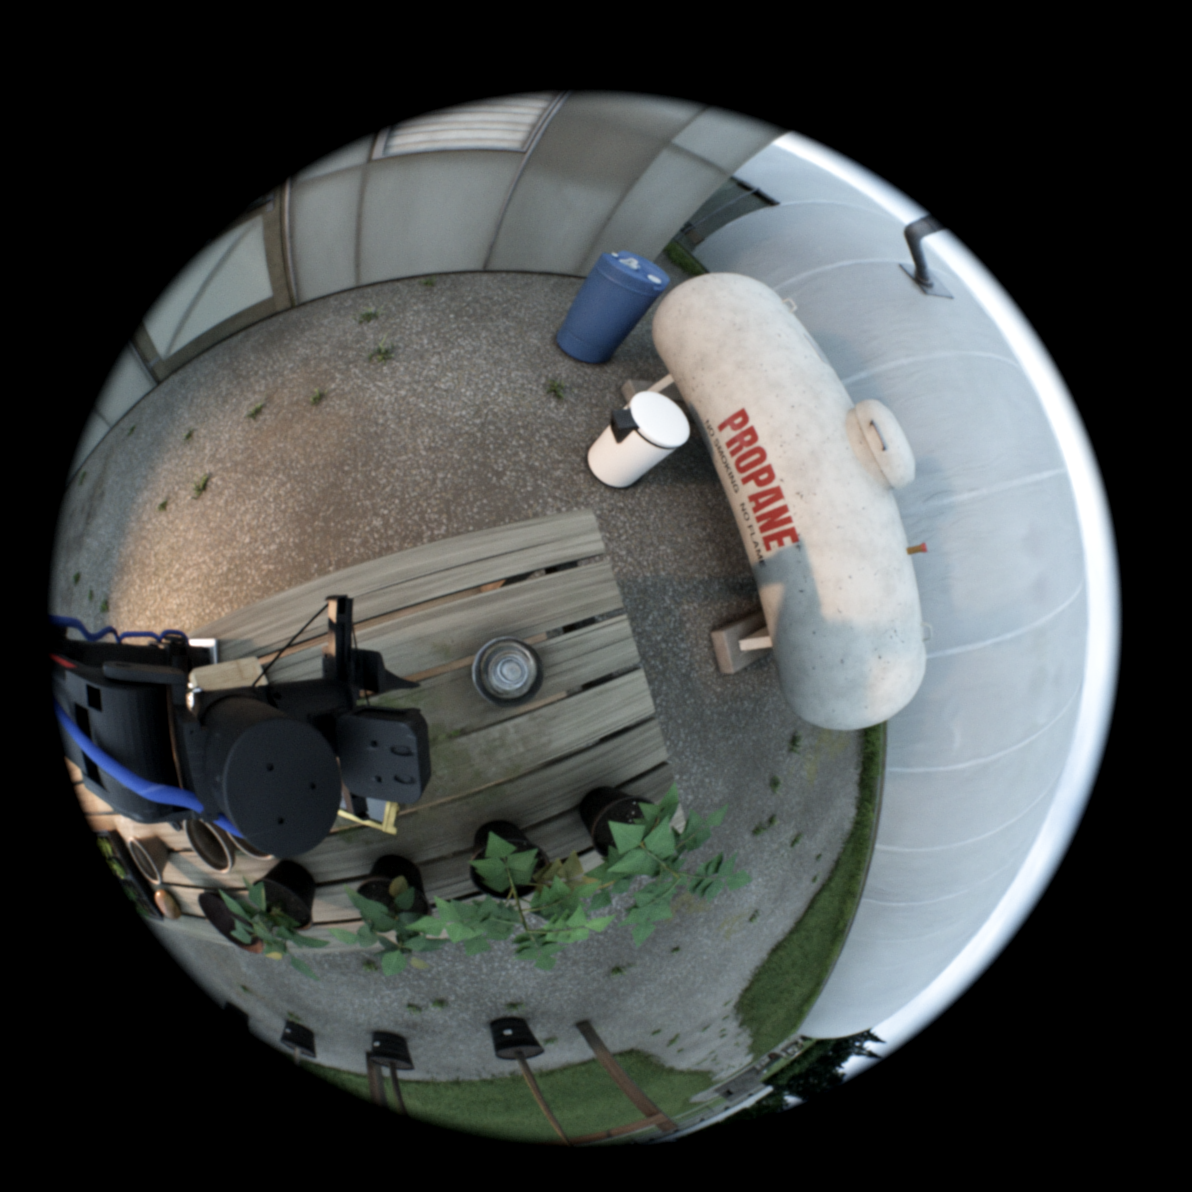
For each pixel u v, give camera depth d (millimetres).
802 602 1093
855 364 1643
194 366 586
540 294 1506
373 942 248
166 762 57
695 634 1622
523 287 1467
